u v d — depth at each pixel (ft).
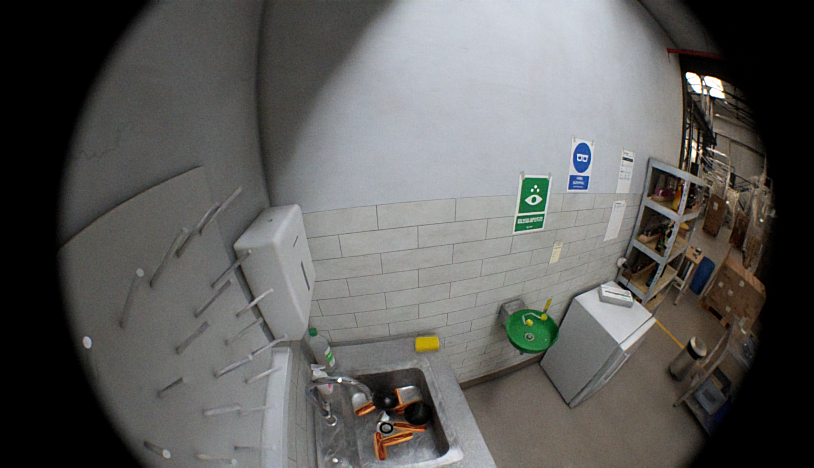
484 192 3.098
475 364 4.992
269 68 1.810
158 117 0.582
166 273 0.697
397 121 2.469
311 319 3.363
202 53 0.772
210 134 1.163
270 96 1.972
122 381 0.219
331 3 1.601
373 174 2.678
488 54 2.266
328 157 2.467
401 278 3.387
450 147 2.735
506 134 2.801
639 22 1.967
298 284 2.014
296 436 1.631
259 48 1.643
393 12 1.825
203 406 0.647
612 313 3.955
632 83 2.738
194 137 0.971
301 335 2.045
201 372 0.762
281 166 2.363
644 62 2.516
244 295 1.630
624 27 2.082
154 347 0.484
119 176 0.389
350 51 1.974
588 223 3.911
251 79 1.668
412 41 2.055
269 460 0.898
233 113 1.460
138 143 0.479
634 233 4.563
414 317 3.789
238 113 1.553
